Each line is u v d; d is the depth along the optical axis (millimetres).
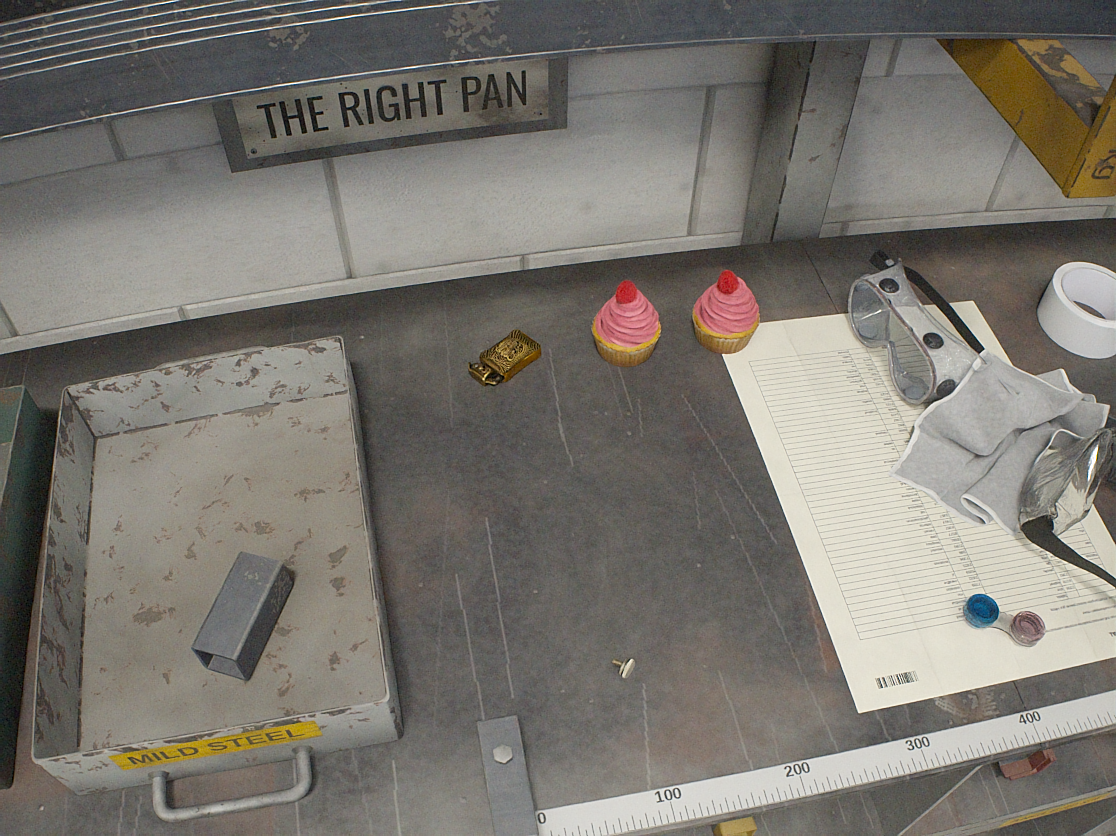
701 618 758
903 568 781
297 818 674
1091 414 813
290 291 1069
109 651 743
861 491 824
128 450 854
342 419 869
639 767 693
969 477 825
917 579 775
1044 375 886
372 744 700
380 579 762
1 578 718
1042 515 743
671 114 957
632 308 857
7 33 459
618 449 850
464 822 672
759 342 921
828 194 968
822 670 732
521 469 839
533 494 825
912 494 822
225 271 1026
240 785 687
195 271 1017
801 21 525
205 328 941
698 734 706
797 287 964
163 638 749
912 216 1132
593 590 773
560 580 779
